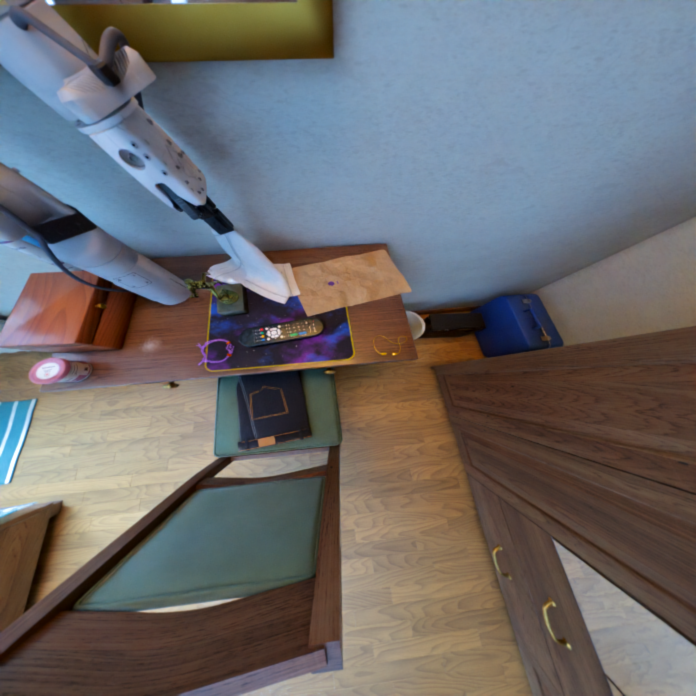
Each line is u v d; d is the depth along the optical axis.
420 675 0.790
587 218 0.564
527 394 0.573
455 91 0.282
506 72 0.269
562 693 0.596
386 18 0.220
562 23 0.234
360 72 0.257
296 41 0.216
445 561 0.906
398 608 0.853
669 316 0.671
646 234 0.666
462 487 1.001
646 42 0.254
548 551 0.576
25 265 0.547
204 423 1.084
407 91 0.278
